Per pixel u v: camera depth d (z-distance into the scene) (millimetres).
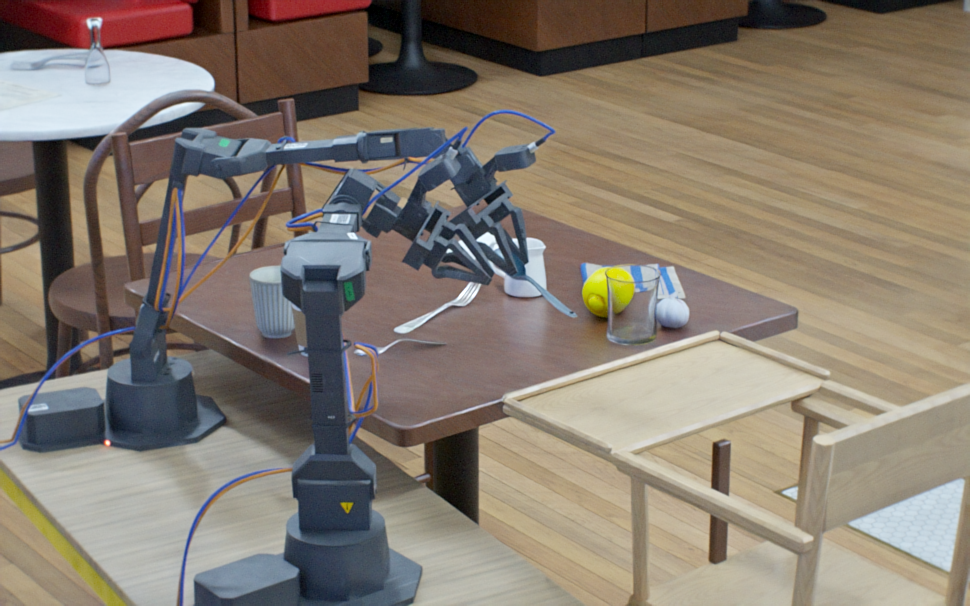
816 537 2567
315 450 2655
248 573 2651
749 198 6489
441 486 3480
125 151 3826
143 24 6898
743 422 4866
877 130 7210
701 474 4600
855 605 2831
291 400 3322
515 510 4438
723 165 6826
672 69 8039
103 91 4660
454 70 7909
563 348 3183
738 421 4872
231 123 3971
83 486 3027
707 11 8315
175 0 6995
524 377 3076
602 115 7416
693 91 7724
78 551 2864
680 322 3245
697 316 3309
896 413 2603
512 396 2924
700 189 6580
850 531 4335
